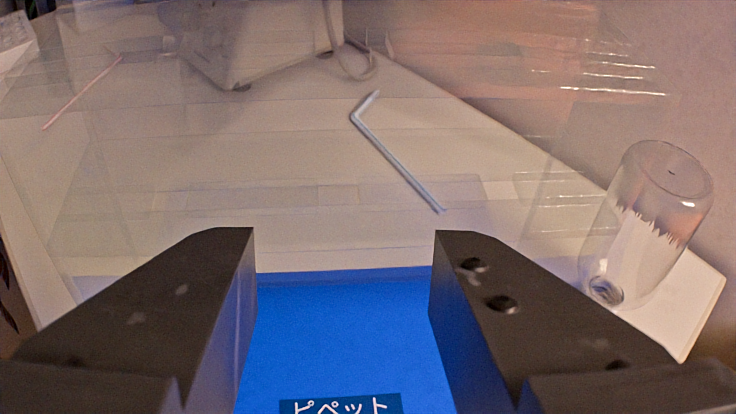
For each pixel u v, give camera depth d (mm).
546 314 96
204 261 113
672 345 334
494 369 81
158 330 86
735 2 294
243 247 121
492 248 126
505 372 79
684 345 334
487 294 103
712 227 387
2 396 55
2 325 1169
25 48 568
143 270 107
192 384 73
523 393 67
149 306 93
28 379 59
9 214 391
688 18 329
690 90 355
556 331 90
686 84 356
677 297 366
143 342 82
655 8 347
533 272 114
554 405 61
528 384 66
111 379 62
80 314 88
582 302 101
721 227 380
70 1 604
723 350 419
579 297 103
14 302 1225
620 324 92
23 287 340
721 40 316
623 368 69
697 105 356
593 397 62
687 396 60
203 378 79
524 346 86
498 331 90
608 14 382
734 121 335
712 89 339
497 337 88
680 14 333
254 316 135
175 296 98
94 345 80
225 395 95
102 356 77
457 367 107
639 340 87
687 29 334
